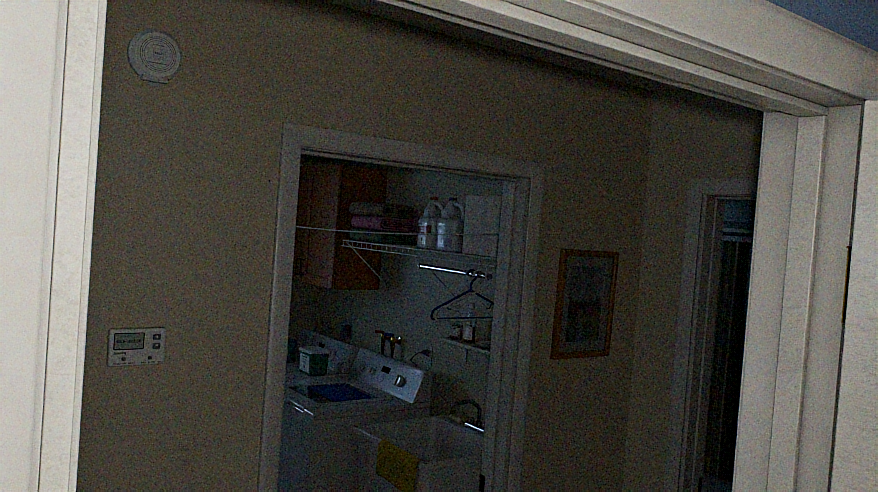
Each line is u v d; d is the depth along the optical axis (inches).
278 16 75.25
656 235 111.02
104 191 66.34
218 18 71.55
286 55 76.05
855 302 32.72
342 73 80.10
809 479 35.41
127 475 69.14
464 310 148.03
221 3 71.64
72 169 14.37
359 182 169.62
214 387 73.68
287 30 75.94
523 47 91.63
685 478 105.53
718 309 181.89
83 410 66.45
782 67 29.39
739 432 38.67
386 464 124.67
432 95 87.53
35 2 13.48
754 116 99.00
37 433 14.32
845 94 33.27
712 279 105.67
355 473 139.47
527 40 27.25
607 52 26.45
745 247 179.42
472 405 144.59
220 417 74.26
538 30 24.24
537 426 101.87
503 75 94.03
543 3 22.71
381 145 83.01
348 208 168.31
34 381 13.99
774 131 37.66
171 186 69.88
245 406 75.80
